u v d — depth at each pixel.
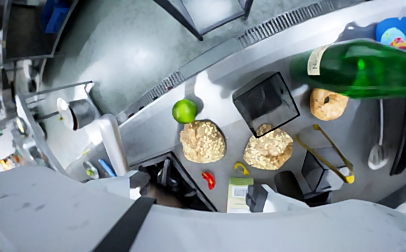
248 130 0.273
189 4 0.785
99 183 0.057
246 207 0.244
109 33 0.991
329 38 0.158
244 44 0.845
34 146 0.695
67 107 1.059
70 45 1.128
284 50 0.192
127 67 1.112
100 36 1.018
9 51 0.521
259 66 0.216
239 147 0.295
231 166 0.323
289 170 0.291
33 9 0.699
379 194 0.246
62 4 0.659
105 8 0.878
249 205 0.084
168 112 0.297
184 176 0.362
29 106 2.257
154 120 0.315
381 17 0.092
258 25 0.763
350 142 0.221
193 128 0.272
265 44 0.197
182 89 0.267
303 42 0.177
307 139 0.248
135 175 0.080
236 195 0.278
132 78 1.150
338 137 0.226
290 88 0.217
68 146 2.171
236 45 0.860
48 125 2.162
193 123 0.278
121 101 1.293
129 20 0.910
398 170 0.178
